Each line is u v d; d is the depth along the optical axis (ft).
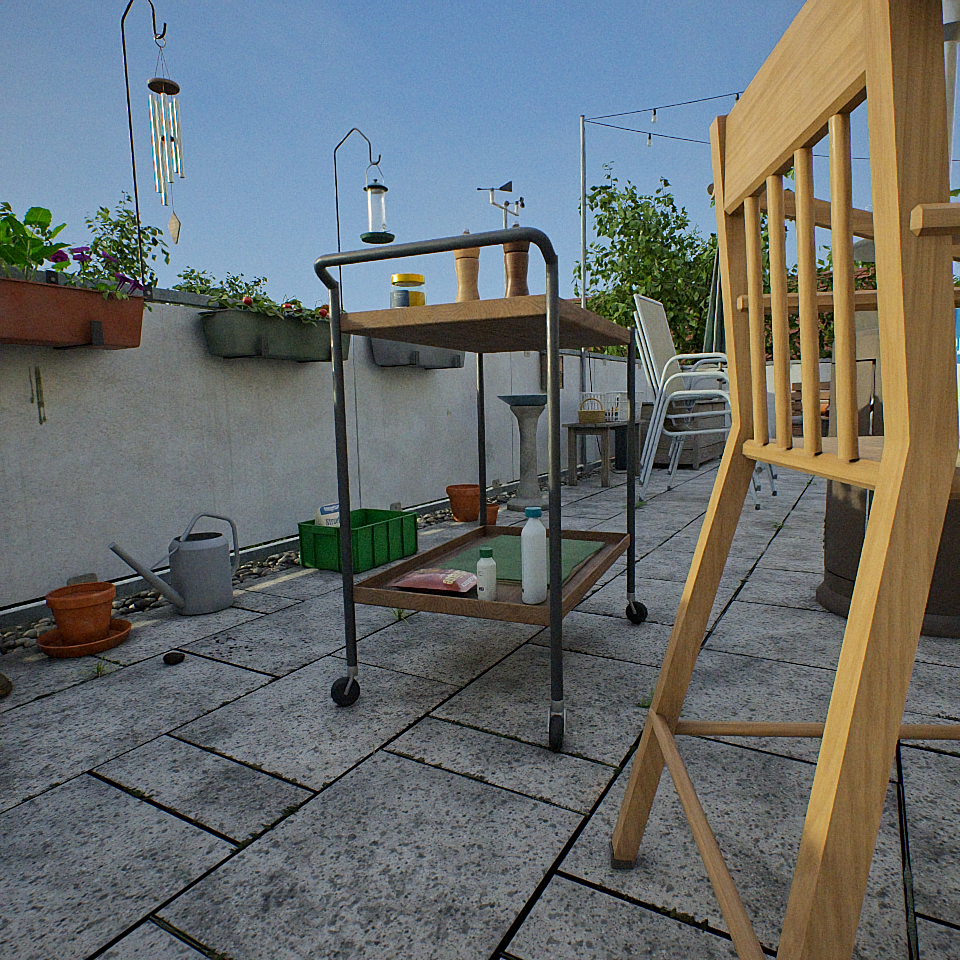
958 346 1.654
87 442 6.461
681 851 2.908
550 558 3.701
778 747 3.748
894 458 1.316
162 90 6.476
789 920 1.350
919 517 1.270
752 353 2.098
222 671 5.042
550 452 3.626
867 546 1.349
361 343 9.881
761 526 10.116
